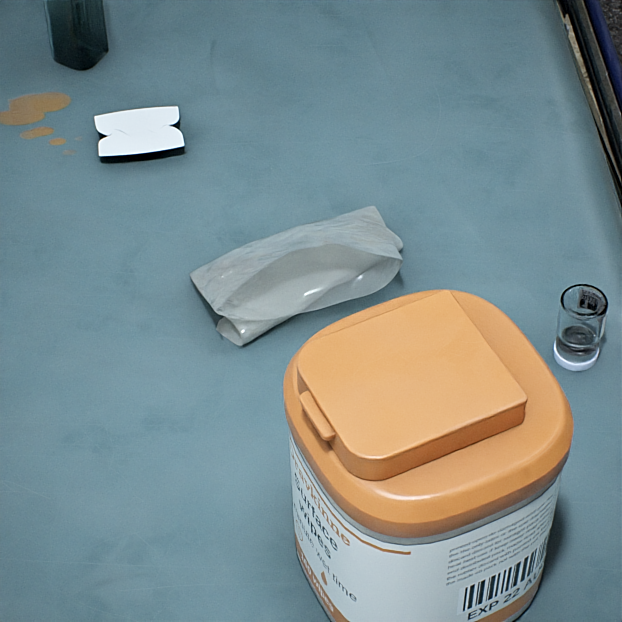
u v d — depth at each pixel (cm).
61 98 122.8
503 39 126.9
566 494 100.1
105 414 104.4
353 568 87.2
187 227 114.6
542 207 115.5
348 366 84.3
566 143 119.6
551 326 108.6
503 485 82.6
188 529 98.8
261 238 113.8
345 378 83.8
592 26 148.6
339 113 121.7
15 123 121.2
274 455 102.2
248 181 117.4
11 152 119.4
